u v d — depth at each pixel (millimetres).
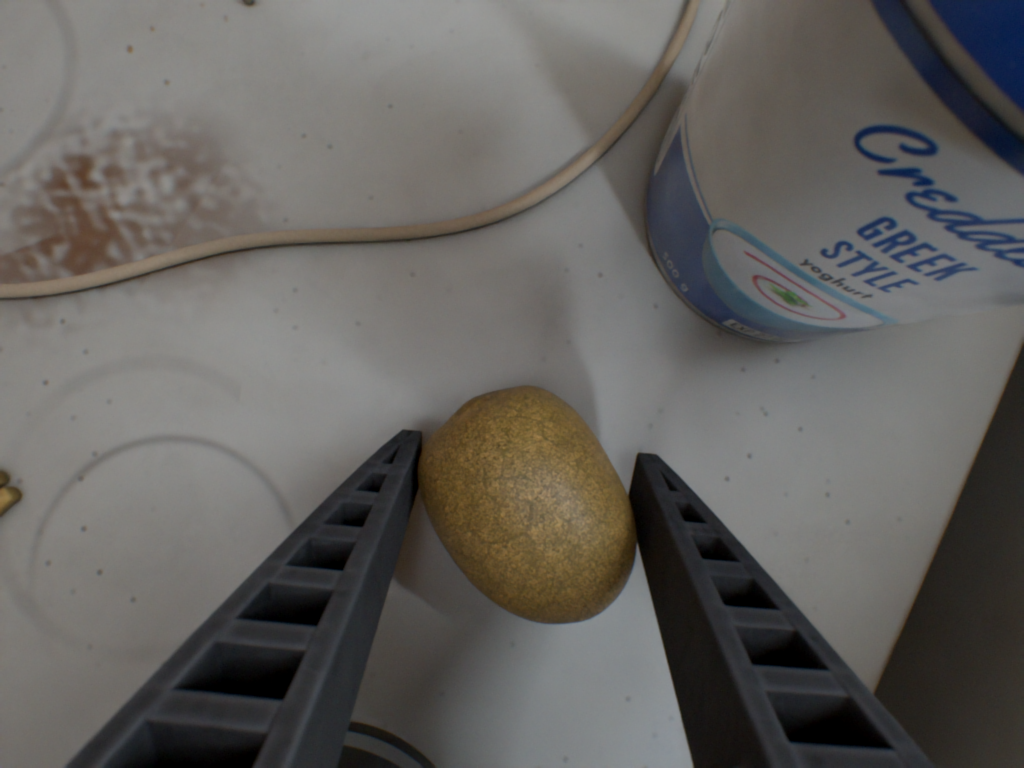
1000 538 161
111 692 130
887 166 66
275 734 53
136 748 52
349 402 142
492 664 136
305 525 84
